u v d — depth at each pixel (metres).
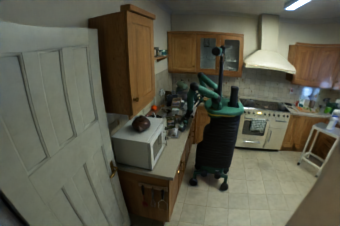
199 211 1.903
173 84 3.580
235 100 1.854
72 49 0.777
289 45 2.552
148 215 1.657
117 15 0.931
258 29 2.654
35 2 0.603
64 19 0.789
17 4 0.542
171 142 1.802
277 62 2.438
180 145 1.743
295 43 2.312
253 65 2.515
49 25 0.701
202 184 2.359
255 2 1.824
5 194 0.451
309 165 2.399
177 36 2.872
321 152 2.407
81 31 0.799
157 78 2.623
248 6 2.075
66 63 0.740
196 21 2.944
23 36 0.476
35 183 0.572
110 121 1.463
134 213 1.718
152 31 1.362
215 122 1.936
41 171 0.612
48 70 0.642
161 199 1.473
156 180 1.382
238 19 2.697
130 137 1.349
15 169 0.486
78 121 0.887
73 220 0.812
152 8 2.084
